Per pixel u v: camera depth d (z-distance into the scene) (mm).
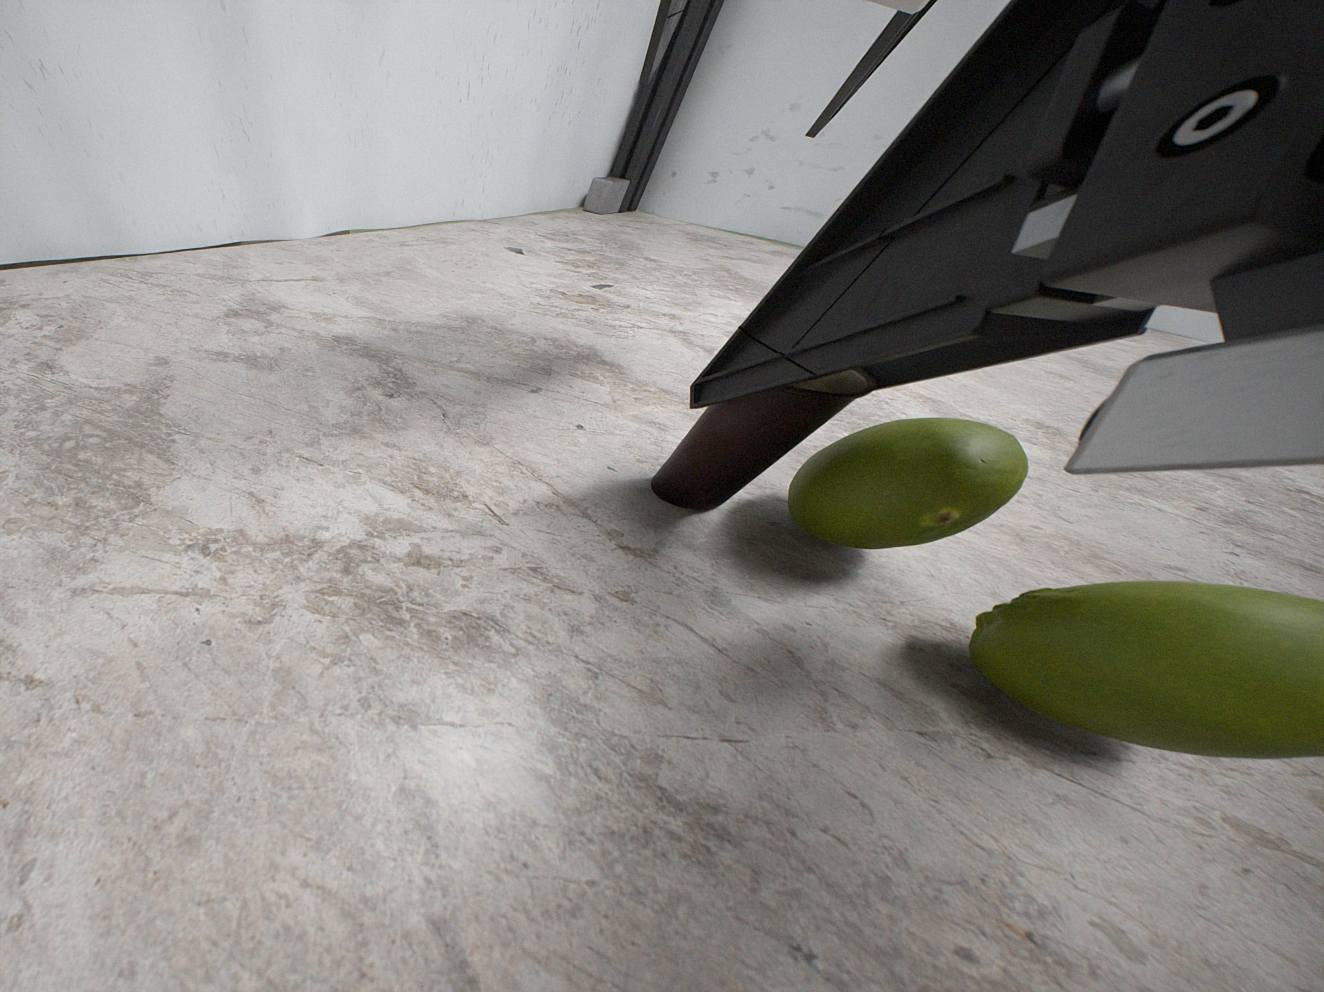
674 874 108
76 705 128
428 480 203
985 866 112
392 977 94
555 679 141
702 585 169
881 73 408
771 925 103
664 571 173
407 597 159
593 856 110
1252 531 207
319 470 204
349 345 291
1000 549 191
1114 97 70
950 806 121
